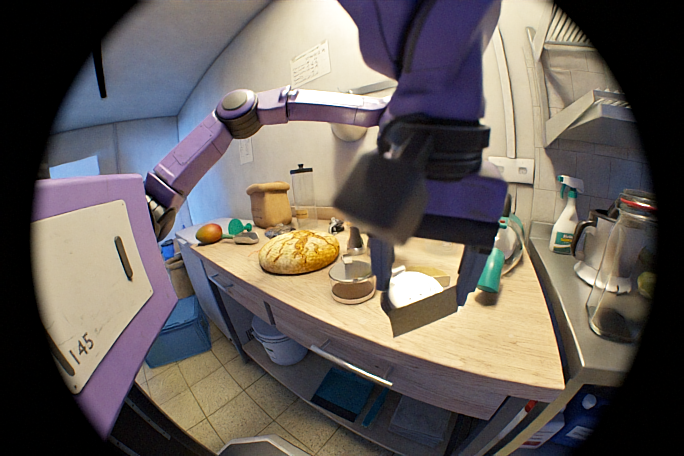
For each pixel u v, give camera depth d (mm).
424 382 330
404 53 80
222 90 1483
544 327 257
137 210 223
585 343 173
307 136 1095
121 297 163
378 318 378
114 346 128
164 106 1992
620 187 331
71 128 1111
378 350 325
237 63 1260
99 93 964
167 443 240
